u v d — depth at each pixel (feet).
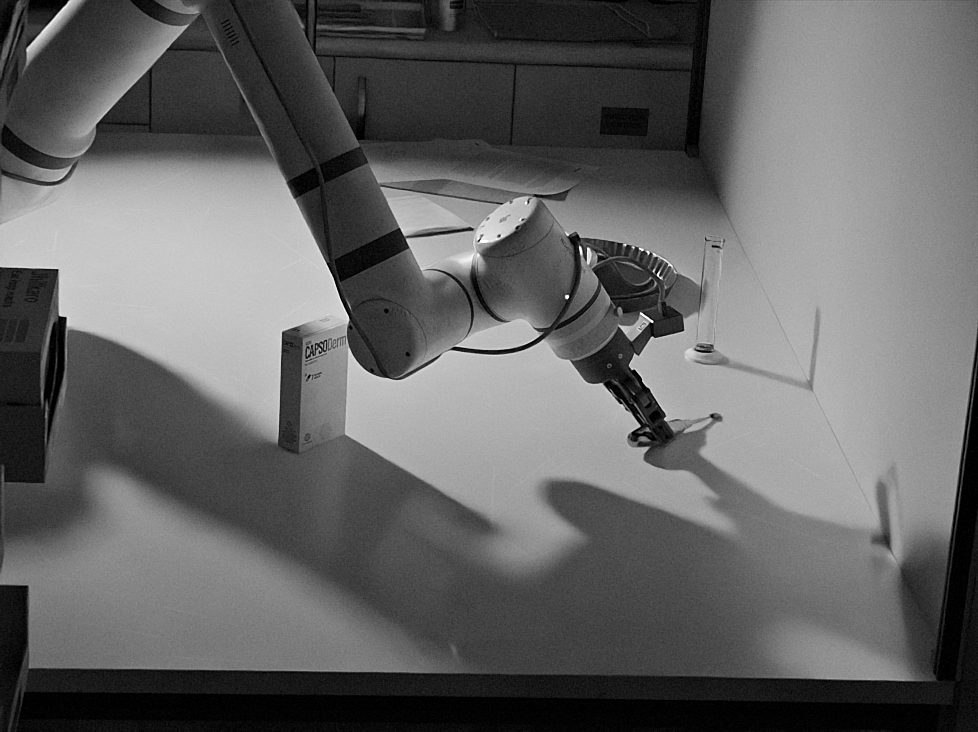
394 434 11.264
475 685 9.380
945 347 9.761
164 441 11.058
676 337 12.518
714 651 9.622
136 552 10.089
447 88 16.378
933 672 9.564
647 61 16.329
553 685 9.404
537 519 10.566
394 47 16.199
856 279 11.201
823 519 10.728
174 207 13.828
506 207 10.853
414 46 16.210
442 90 16.380
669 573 10.188
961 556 9.361
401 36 16.223
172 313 12.421
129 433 11.114
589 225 13.957
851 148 11.357
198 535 10.255
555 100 16.449
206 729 14.285
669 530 10.545
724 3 14.489
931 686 9.523
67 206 13.742
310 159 10.522
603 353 10.976
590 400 11.740
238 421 11.296
